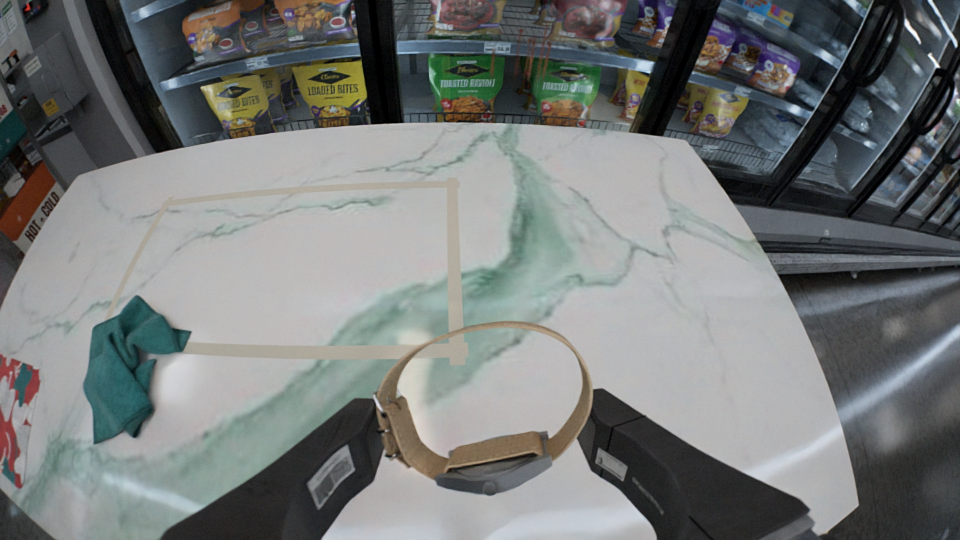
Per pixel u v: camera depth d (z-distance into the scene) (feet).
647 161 1.795
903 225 4.391
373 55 2.199
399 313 1.130
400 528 0.744
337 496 0.296
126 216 1.316
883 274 5.296
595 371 1.050
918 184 3.298
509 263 1.286
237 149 1.660
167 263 1.166
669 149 1.913
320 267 1.216
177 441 0.774
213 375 0.926
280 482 0.243
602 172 1.682
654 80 2.577
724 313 1.212
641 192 1.614
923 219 4.232
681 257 1.373
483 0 2.382
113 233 1.241
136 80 1.845
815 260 4.259
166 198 1.405
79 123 1.854
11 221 1.369
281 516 0.206
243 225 1.317
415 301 1.162
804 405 0.970
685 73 2.383
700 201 1.627
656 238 1.427
